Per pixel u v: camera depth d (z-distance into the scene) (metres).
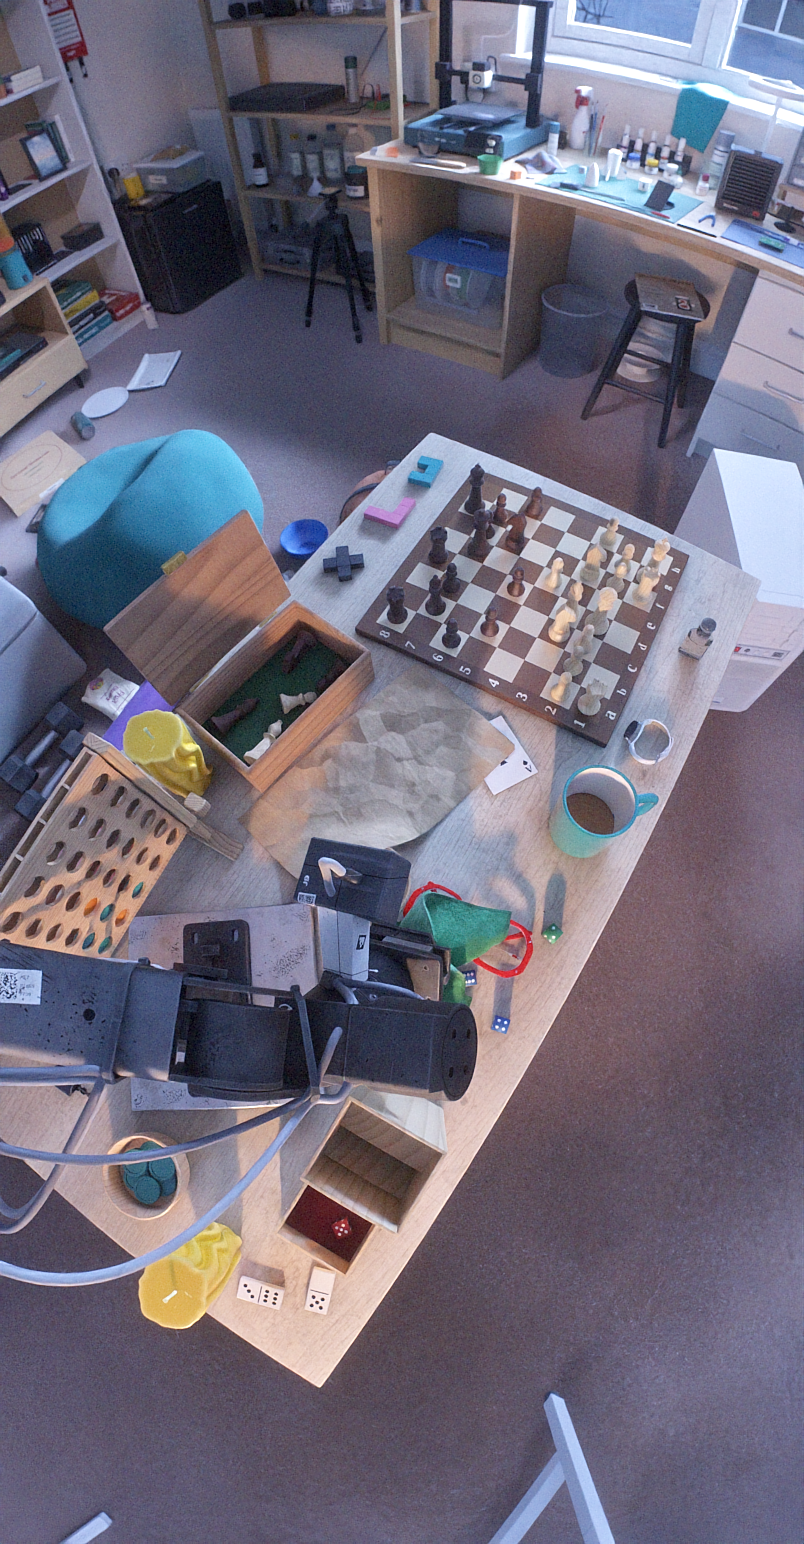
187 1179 0.560
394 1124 0.417
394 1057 0.326
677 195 1.391
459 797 0.717
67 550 1.425
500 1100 0.599
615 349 1.766
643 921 1.397
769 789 1.512
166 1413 0.994
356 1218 0.553
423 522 0.874
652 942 1.379
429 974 0.441
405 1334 1.077
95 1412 0.983
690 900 1.411
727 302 1.857
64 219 1.933
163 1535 0.871
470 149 1.437
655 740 0.743
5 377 1.866
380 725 0.752
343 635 0.729
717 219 1.335
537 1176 1.200
